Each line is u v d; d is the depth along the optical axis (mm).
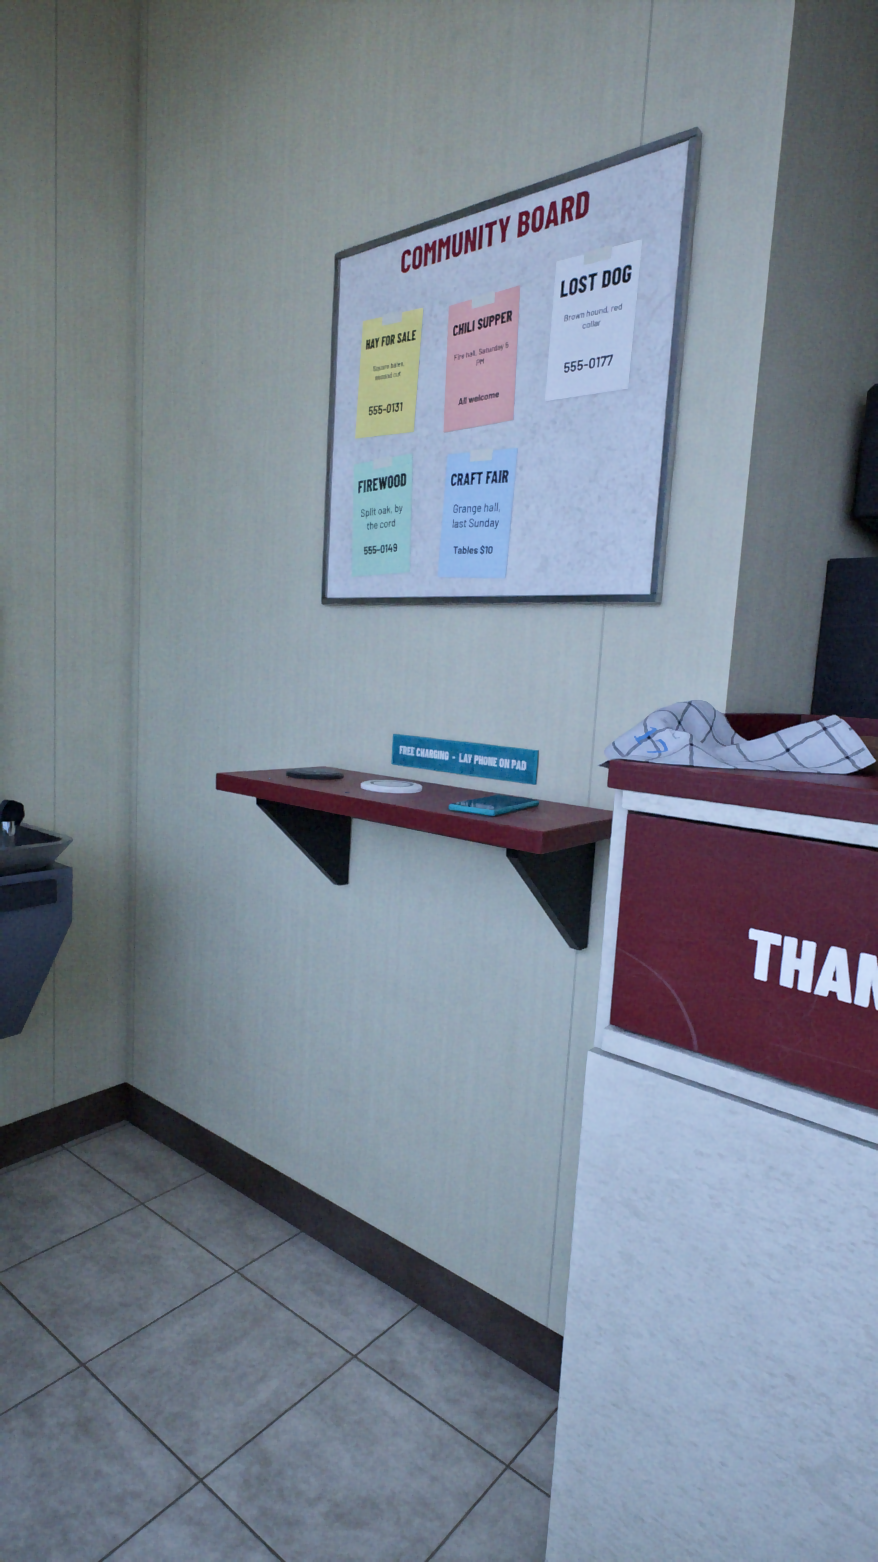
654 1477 951
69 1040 2112
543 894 1256
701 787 870
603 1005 976
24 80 1772
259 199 1740
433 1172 1616
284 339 1721
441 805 1290
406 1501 1262
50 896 1537
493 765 1469
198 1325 1574
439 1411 1420
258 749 1846
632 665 1308
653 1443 949
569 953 1407
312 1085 1808
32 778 1962
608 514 1302
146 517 2041
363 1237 1738
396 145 1520
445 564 1494
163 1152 2119
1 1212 1858
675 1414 931
